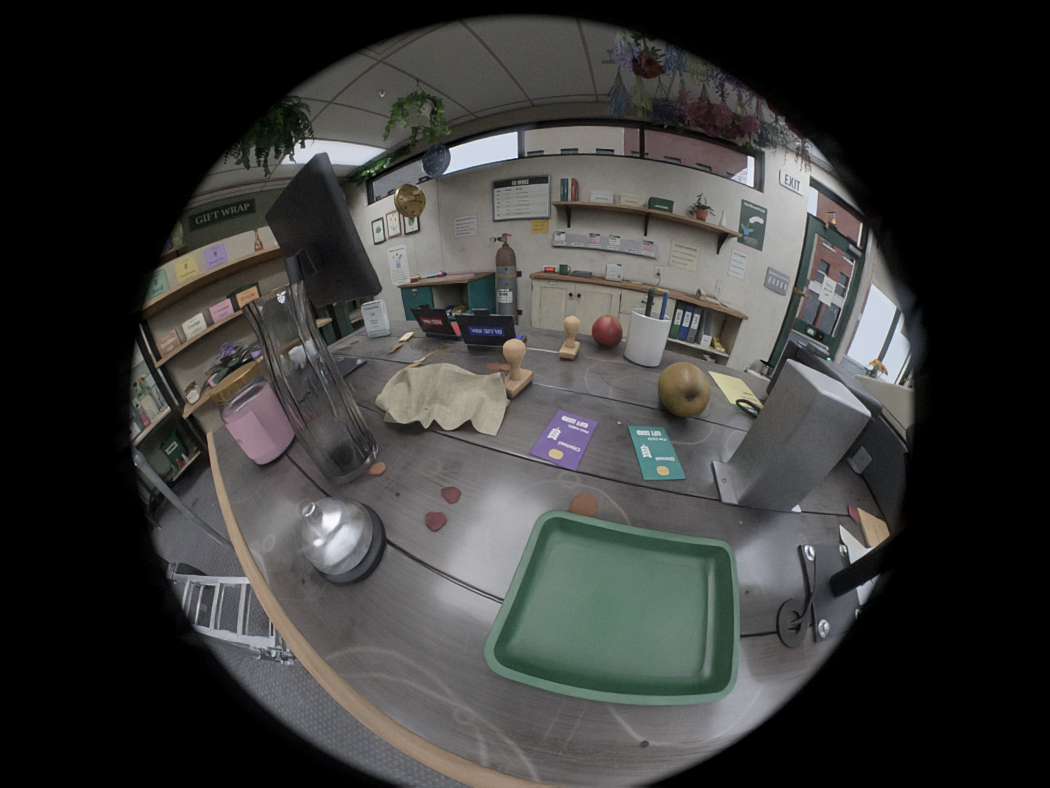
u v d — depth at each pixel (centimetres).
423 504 20.2
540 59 47.2
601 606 12.8
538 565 15.5
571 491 21.5
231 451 22.5
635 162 122.0
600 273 200.1
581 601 13.3
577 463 24.1
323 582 12.6
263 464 21.6
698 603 11.4
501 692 8.3
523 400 33.3
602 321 44.5
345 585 12.8
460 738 5.3
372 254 263.1
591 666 9.4
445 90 74.6
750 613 9.2
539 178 158.5
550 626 12.0
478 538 17.9
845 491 13.6
